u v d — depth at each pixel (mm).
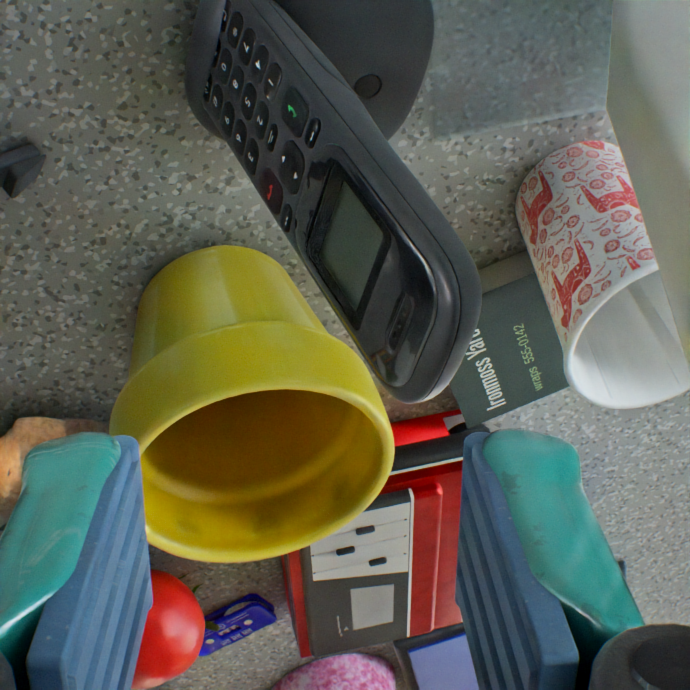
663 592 776
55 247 451
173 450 470
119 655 122
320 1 362
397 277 294
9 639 104
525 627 107
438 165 469
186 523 456
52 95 403
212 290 441
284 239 477
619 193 447
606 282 418
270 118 345
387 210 297
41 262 454
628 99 418
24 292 463
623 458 648
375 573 588
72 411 516
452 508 573
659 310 484
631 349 479
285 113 334
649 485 675
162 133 427
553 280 449
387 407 566
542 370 553
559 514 121
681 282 366
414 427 572
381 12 369
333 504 462
